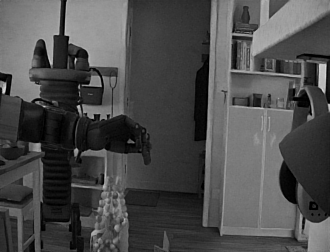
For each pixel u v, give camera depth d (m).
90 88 4.254
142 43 5.955
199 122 5.884
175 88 5.959
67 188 3.311
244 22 4.118
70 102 3.280
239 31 4.045
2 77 0.846
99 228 0.871
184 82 5.950
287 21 0.531
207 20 5.899
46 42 4.408
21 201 2.803
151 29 5.941
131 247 3.645
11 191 2.811
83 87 4.256
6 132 0.829
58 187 3.277
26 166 2.544
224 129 4.230
